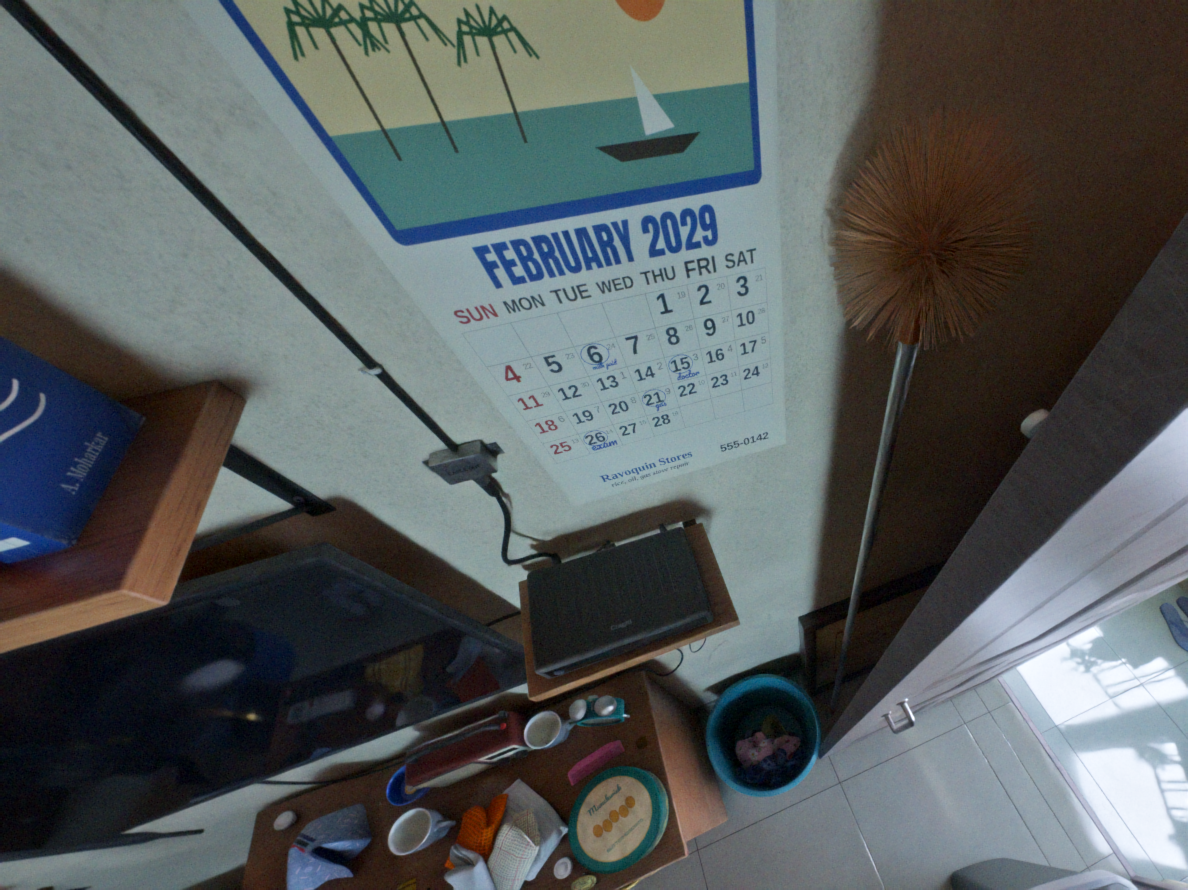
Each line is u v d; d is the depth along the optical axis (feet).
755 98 0.922
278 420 1.108
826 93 0.989
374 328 1.027
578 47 0.775
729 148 0.974
